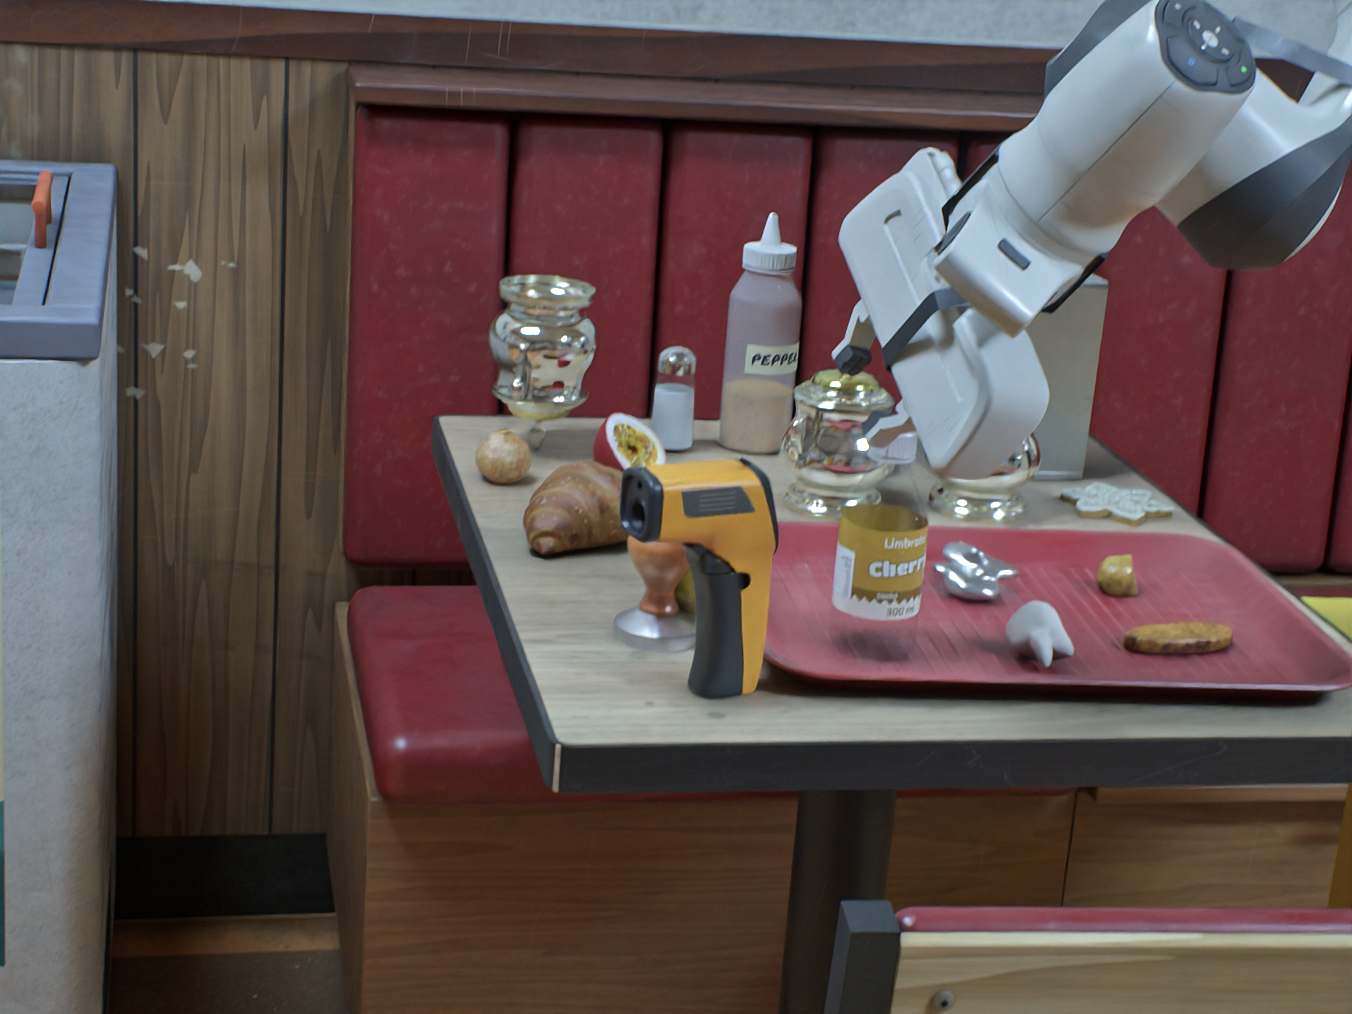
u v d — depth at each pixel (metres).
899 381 1.430
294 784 2.679
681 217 2.447
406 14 2.428
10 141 2.394
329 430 2.554
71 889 1.959
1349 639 1.659
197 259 2.468
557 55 2.470
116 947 2.630
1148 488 1.977
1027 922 1.032
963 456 1.382
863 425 1.465
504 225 2.422
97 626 1.912
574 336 1.887
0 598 1.865
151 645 2.593
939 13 2.538
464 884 2.188
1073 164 1.310
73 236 2.079
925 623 1.619
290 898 2.721
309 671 2.639
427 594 2.441
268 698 2.640
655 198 2.440
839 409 1.800
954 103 2.492
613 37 2.475
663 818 2.207
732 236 2.462
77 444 1.844
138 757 2.632
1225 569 1.748
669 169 2.441
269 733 2.653
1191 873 2.340
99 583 1.906
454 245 2.406
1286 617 1.645
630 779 1.397
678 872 2.228
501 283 1.903
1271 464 2.653
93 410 1.850
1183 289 2.578
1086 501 1.890
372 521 2.463
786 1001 1.865
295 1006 2.536
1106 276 2.559
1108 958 1.029
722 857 2.232
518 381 1.874
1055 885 2.314
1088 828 2.300
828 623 1.604
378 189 2.377
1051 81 1.371
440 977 2.214
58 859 1.946
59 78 2.384
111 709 2.323
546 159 2.403
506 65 2.463
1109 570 1.698
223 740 2.645
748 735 1.419
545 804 2.178
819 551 1.742
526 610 1.593
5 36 2.359
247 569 2.587
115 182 2.358
